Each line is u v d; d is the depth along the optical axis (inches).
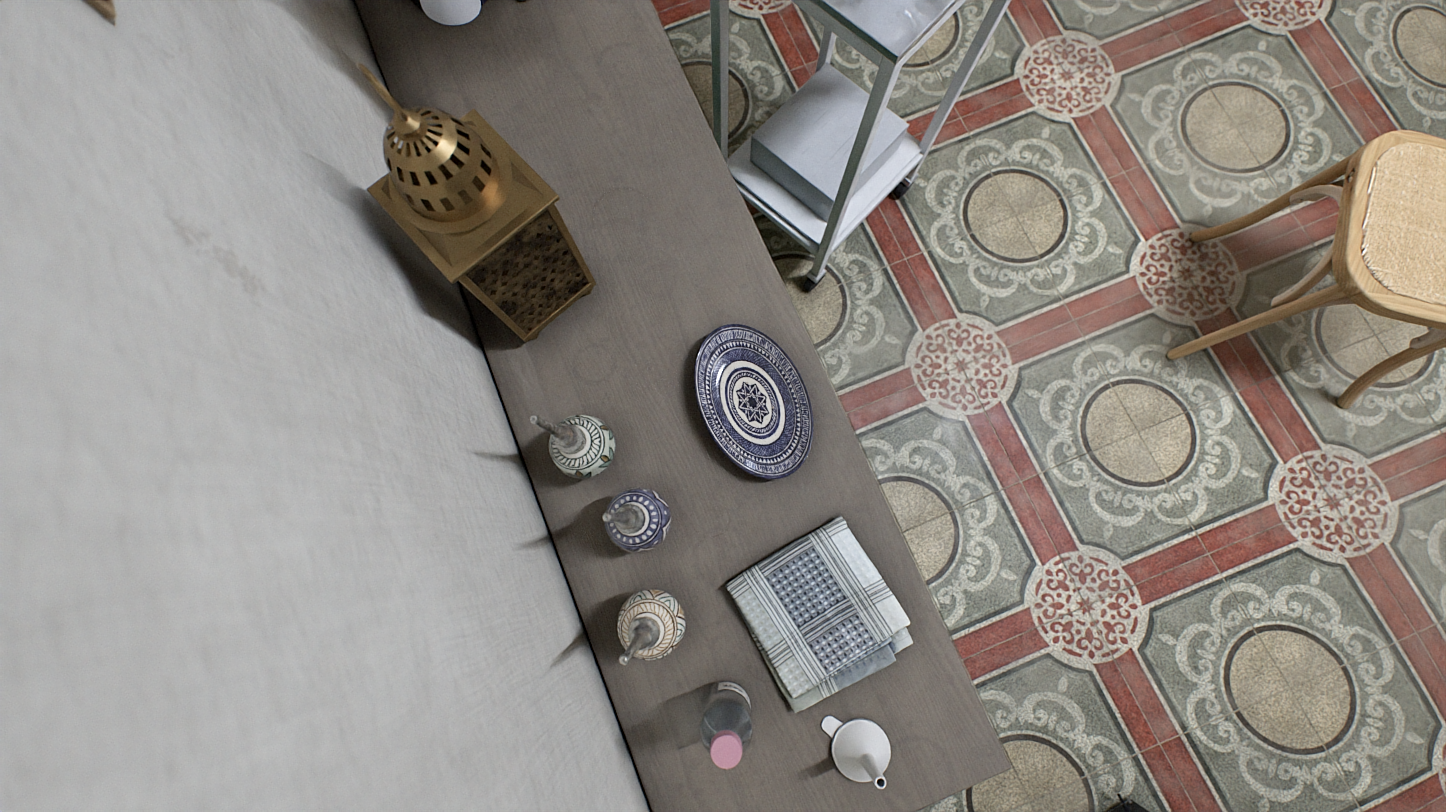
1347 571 60.64
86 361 9.32
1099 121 70.21
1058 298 66.26
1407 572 60.58
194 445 10.55
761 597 27.22
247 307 13.54
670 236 31.38
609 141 32.45
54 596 7.61
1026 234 67.73
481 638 17.84
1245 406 63.82
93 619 7.92
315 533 12.60
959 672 27.27
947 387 64.49
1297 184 68.44
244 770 9.05
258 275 14.45
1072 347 65.19
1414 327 65.23
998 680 58.95
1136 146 69.56
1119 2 73.07
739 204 31.69
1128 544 61.26
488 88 33.11
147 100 13.32
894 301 66.34
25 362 8.45
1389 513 61.66
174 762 8.17
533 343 30.36
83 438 8.77
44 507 7.91
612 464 29.18
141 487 9.30
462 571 18.42
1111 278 66.62
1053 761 57.57
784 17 73.26
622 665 27.46
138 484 9.27
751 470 28.04
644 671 27.40
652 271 31.03
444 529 18.39
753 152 58.21
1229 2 72.86
